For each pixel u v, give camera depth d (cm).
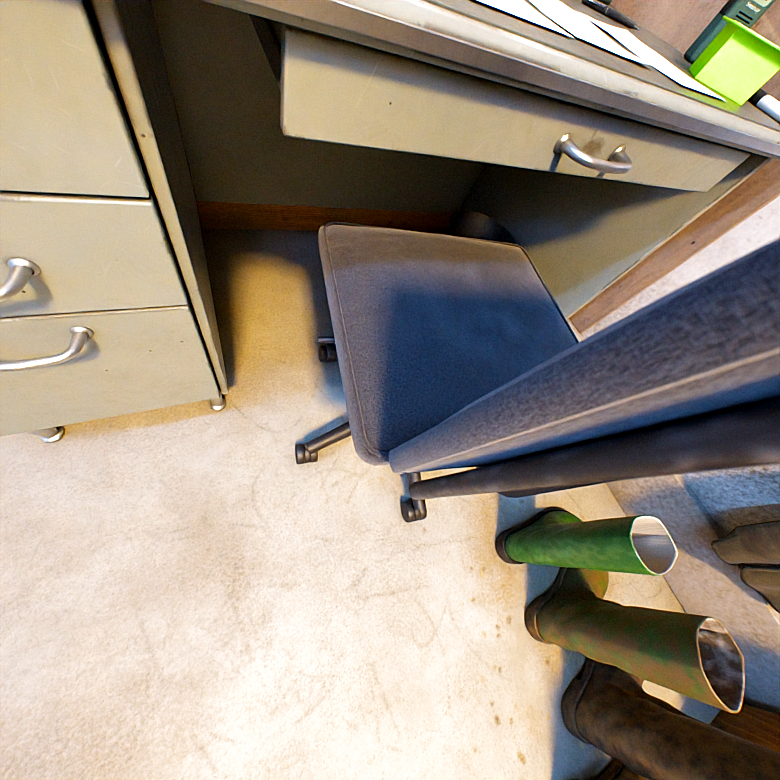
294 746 54.6
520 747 63.3
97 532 60.7
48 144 22.6
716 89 47.9
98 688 51.5
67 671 51.4
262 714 55.3
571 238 90.6
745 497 74.3
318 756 54.8
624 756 55.7
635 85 32.1
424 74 26.4
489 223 108.5
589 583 76.8
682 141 43.6
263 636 60.3
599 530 56.2
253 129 80.9
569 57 28.0
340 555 70.4
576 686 69.5
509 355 49.2
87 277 32.4
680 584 87.4
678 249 76.7
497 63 25.6
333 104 26.2
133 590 58.2
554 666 72.0
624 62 34.4
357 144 29.7
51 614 53.9
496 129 32.9
